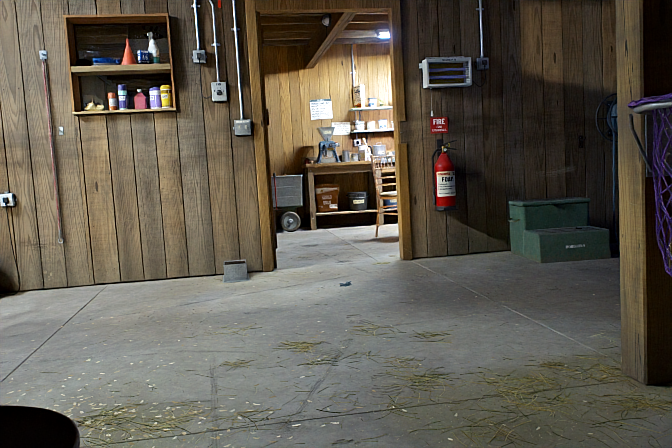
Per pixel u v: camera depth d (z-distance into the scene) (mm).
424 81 5092
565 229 4838
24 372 2705
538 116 5322
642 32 2031
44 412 1126
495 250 5355
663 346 2135
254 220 4996
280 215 8563
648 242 2094
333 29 6263
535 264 4653
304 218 8730
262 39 4958
